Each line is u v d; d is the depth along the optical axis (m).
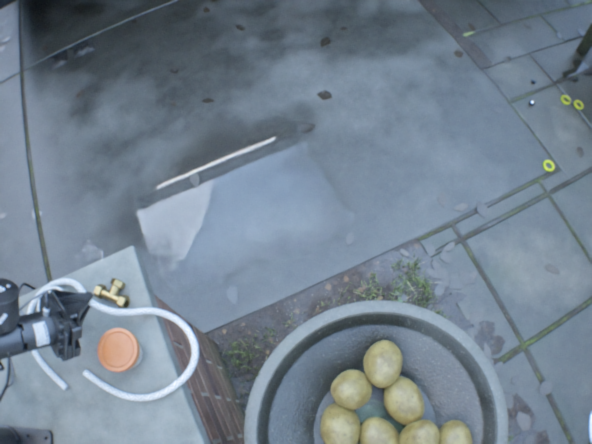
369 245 1.640
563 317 1.487
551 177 1.718
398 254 1.621
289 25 2.120
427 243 1.631
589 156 1.753
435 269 1.586
